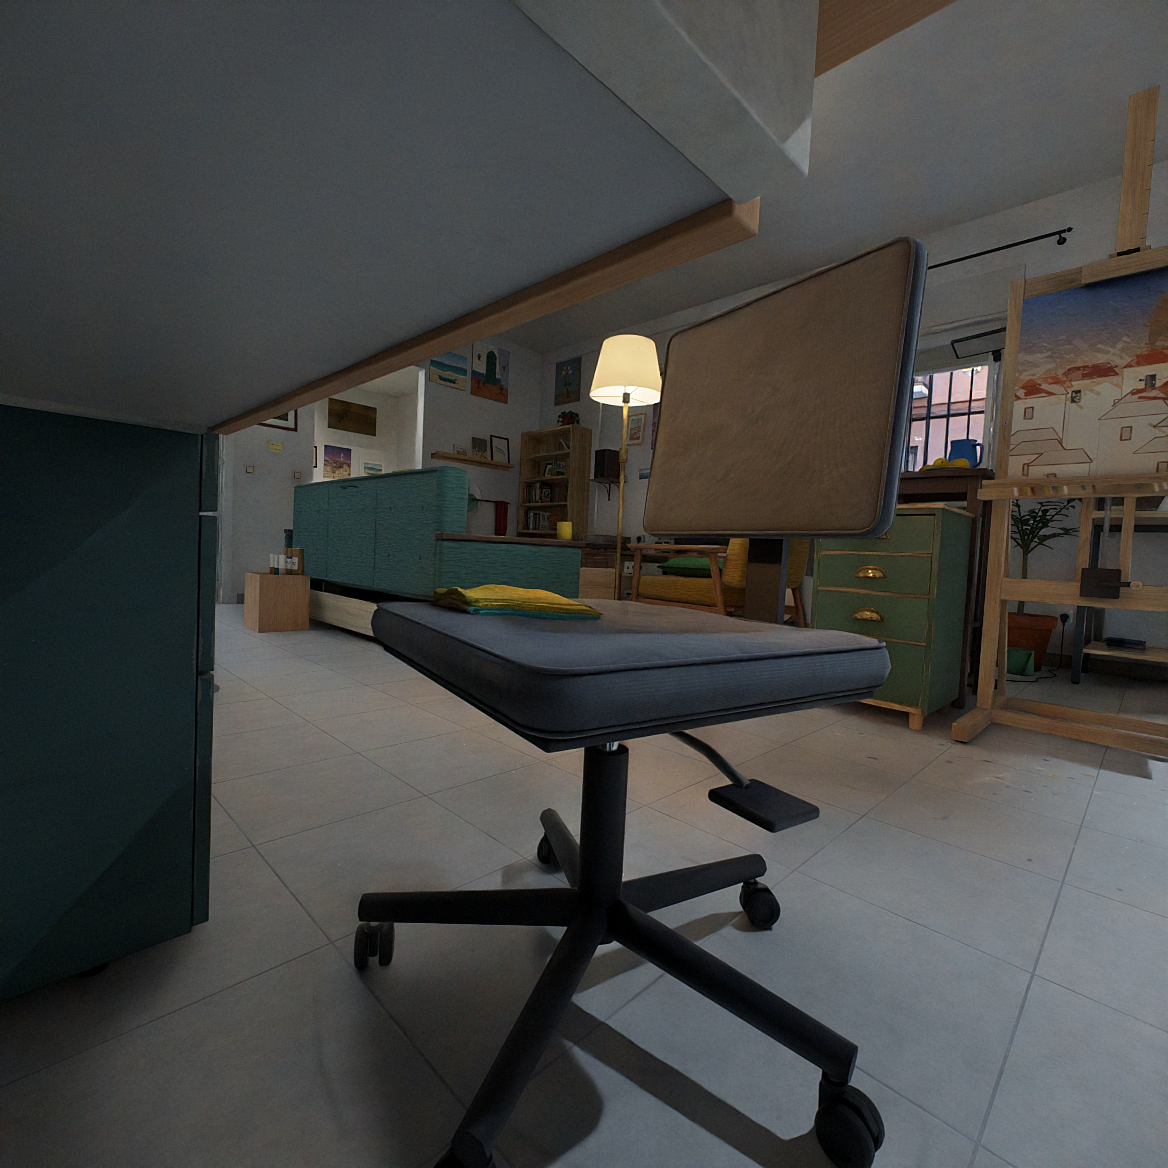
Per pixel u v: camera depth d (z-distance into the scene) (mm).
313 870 939
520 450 6440
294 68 155
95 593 647
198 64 156
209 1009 655
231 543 4494
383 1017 655
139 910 695
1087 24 2342
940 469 2326
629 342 2703
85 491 636
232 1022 639
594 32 133
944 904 930
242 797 1188
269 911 831
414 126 175
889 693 1960
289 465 4764
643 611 814
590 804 681
